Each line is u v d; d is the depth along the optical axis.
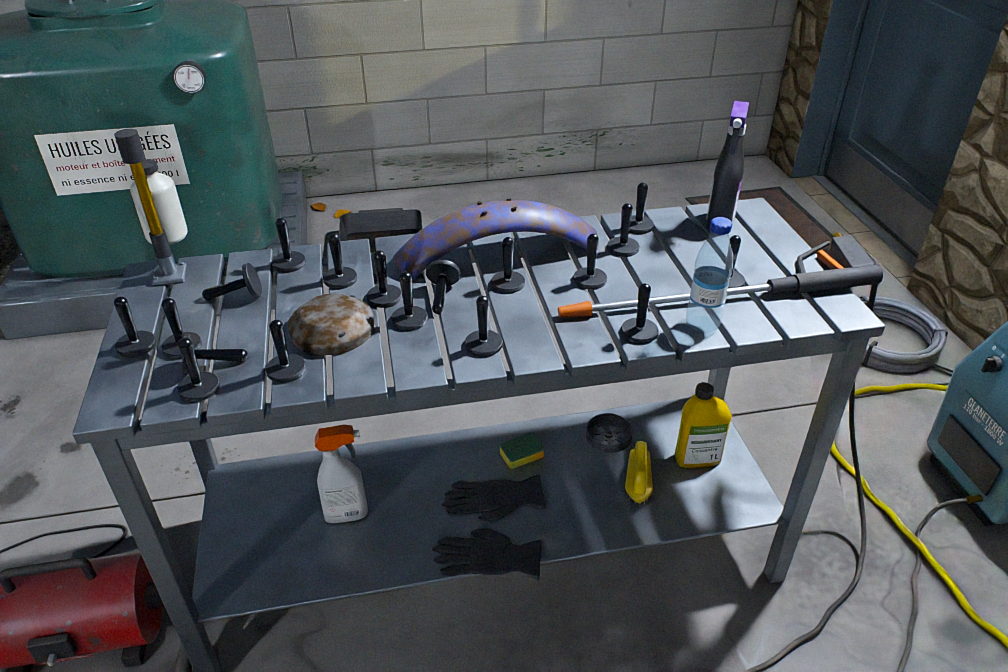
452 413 2.397
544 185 3.562
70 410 2.414
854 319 1.458
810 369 2.552
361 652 1.785
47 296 2.644
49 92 2.321
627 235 1.628
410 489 1.887
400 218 3.199
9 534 2.048
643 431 2.037
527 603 1.882
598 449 1.984
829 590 1.907
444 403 1.367
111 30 2.411
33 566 1.639
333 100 3.241
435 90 3.298
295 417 1.320
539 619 1.849
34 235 2.588
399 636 1.816
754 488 1.885
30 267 2.693
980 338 2.581
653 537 1.774
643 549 2.003
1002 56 2.356
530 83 3.360
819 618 1.848
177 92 2.394
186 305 1.502
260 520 1.816
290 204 3.128
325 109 3.257
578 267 1.623
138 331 1.422
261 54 3.079
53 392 2.479
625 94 3.474
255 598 1.655
